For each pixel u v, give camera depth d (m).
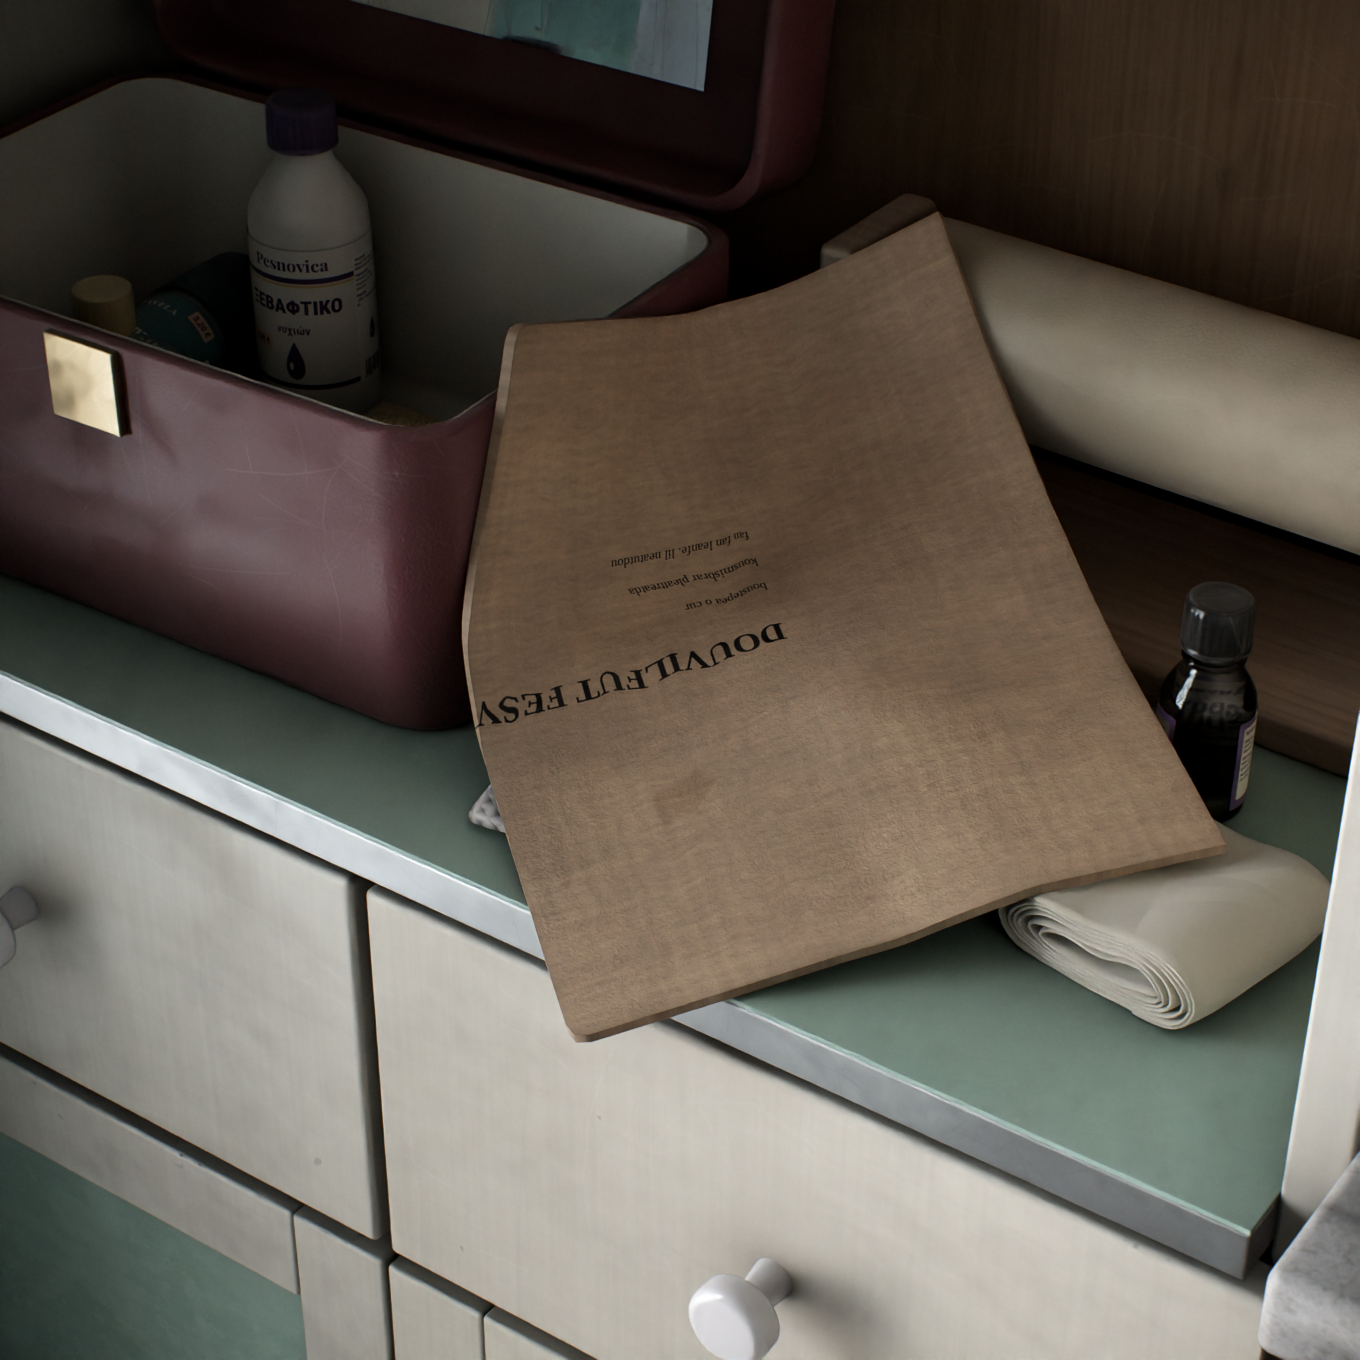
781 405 1.053
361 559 0.988
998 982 0.914
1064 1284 0.878
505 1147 1.011
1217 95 1.060
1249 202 1.073
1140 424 1.010
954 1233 0.896
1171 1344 0.864
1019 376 1.032
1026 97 1.107
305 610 1.017
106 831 1.062
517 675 0.998
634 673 1.004
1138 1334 0.870
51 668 1.055
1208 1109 0.866
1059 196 1.120
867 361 1.049
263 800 0.999
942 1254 0.904
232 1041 1.079
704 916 0.926
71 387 1.023
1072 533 1.108
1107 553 1.096
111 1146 1.166
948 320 1.038
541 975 0.955
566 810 0.967
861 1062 0.886
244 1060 1.081
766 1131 0.925
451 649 1.003
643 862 0.946
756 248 1.218
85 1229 1.225
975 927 0.936
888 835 0.937
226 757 1.011
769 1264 0.953
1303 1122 0.818
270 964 1.041
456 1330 1.084
